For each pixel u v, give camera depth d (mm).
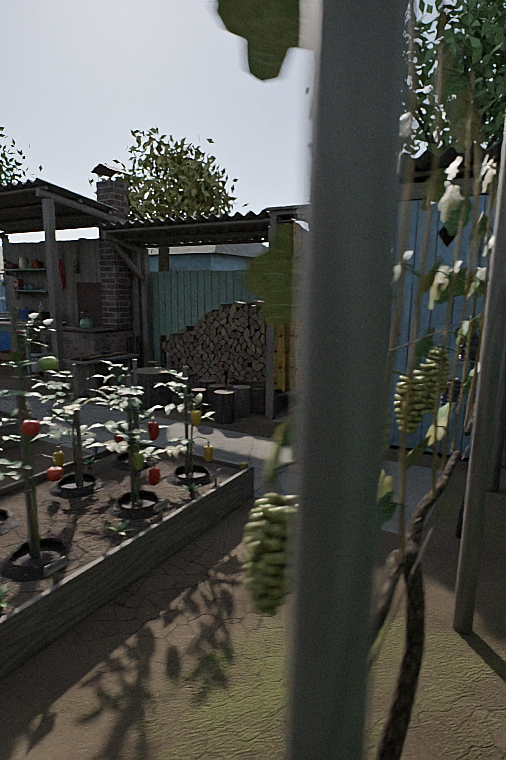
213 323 5532
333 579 327
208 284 6075
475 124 1361
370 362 301
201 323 5606
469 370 3475
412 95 627
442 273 1146
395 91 275
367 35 264
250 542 581
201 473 2886
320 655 342
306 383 318
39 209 6181
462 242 3364
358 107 271
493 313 1581
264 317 490
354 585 330
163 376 4998
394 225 296
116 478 2809
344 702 348
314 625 341
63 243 7105
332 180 284
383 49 267
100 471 2913
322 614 336
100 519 2312
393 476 3314
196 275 6146
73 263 6974
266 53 455
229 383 5118
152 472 2409
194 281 6177
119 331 6441
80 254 6961
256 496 2975
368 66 268
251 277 462
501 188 1521
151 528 2160
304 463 327
